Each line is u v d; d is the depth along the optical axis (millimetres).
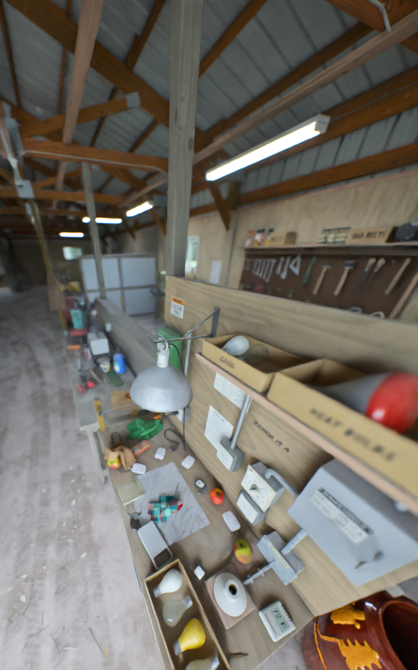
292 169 2658
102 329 3491
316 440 377
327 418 354
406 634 946
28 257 13647
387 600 842
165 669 610
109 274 5820
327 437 364
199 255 4381
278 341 580
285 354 553
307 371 472
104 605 1345
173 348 1063
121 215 6749
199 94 2396
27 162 5390
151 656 1174
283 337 563
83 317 5306
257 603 721
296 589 743
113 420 1608
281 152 2691
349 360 440
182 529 914
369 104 1944
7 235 12858
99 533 1689
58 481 2075
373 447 306
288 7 1539
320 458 549
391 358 381
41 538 1665
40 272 14310
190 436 1257
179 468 1170
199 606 700
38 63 2670
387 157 1920
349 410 322
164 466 1182
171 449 1276
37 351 4793
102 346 2520
